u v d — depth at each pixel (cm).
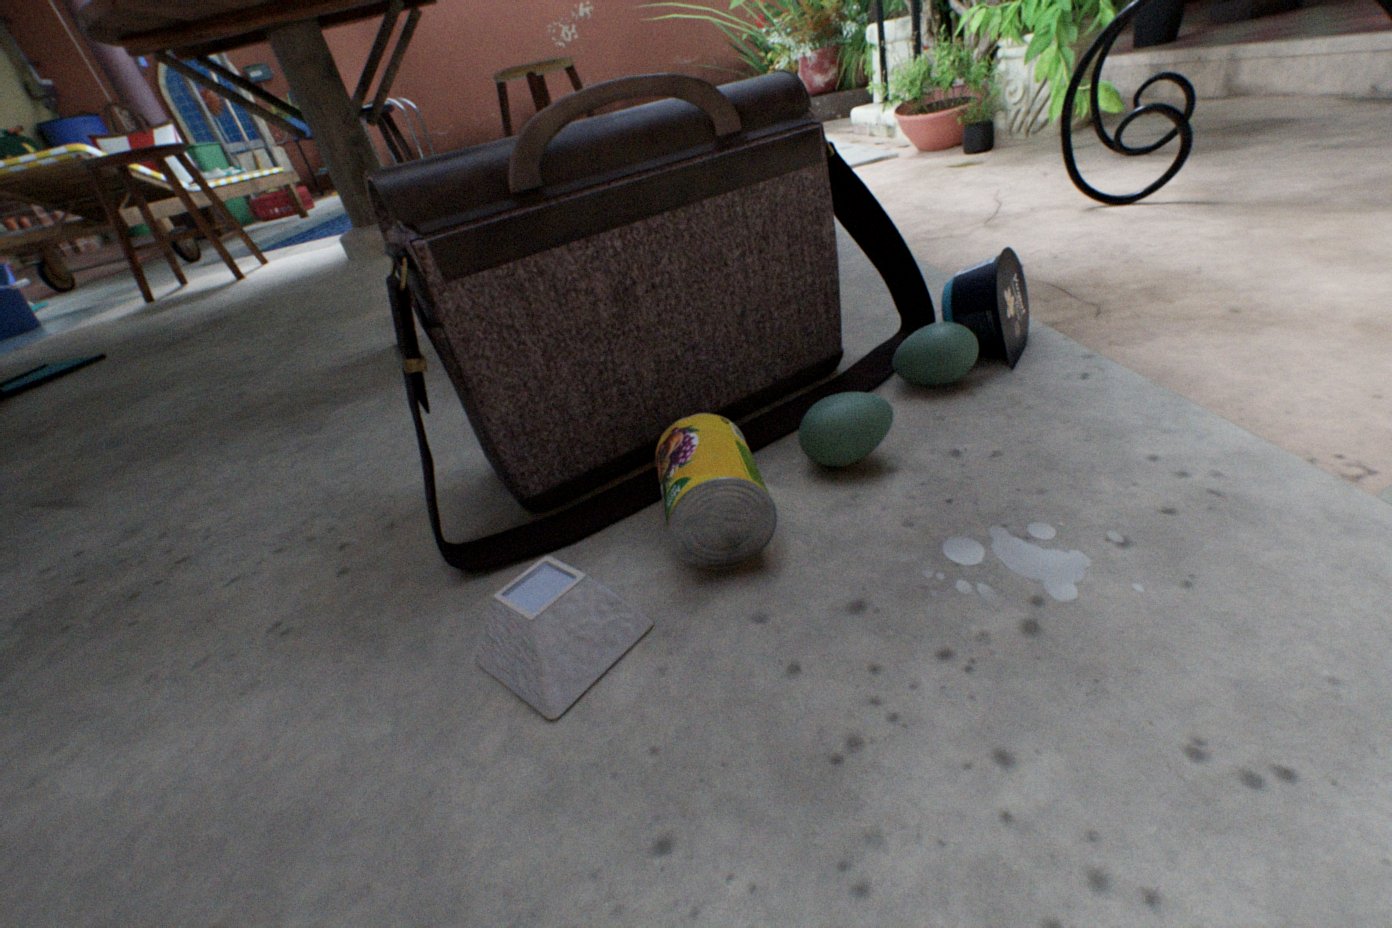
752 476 43.1
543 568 41.4
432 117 797.0
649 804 31.6
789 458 56.3
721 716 35.1
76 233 294.5
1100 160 200.8
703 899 27.5
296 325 145.6
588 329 51.2
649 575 46.5
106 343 174.9
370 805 34.7
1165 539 39.7
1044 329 68.0
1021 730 31.1
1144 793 27.6
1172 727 29.8
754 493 42.6
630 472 59.6
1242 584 35.8
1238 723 29.4
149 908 32.2
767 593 42.5
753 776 31.8
